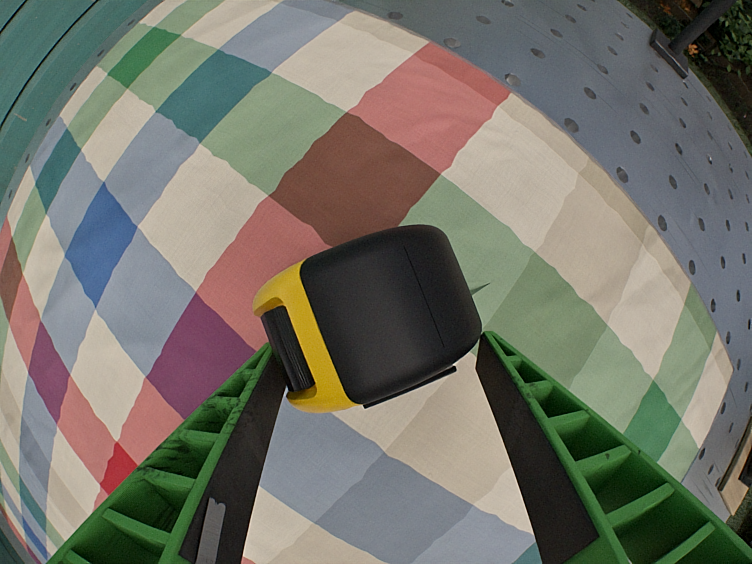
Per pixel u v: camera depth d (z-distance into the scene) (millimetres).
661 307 144
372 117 150
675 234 148
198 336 143
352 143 149
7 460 131
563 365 142
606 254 146
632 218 147
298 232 146
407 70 153
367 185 148
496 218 147
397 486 138
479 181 148
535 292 144
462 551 134
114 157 150
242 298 144
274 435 140
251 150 149
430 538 135
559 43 158
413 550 135
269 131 150
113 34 164
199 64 155
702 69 955
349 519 136
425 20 157
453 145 149
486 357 93
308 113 151
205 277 145
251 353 142
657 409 139
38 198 150
